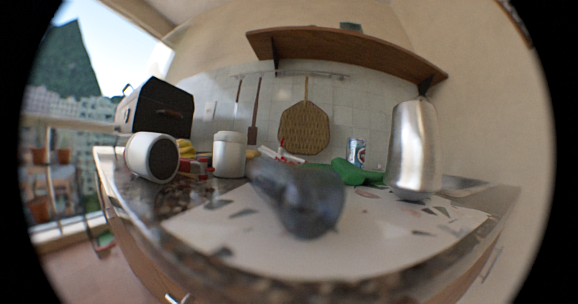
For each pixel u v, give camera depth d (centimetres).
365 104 56.7
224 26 70.2
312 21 60.4
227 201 10.6
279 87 62.6
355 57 50.5
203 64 71.3
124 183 6.6
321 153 59.9
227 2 71.1
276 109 62.7
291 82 61.7
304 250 5.4
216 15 72.8
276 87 62.8
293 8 62.1
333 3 57.4
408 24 41.1
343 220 8.6
